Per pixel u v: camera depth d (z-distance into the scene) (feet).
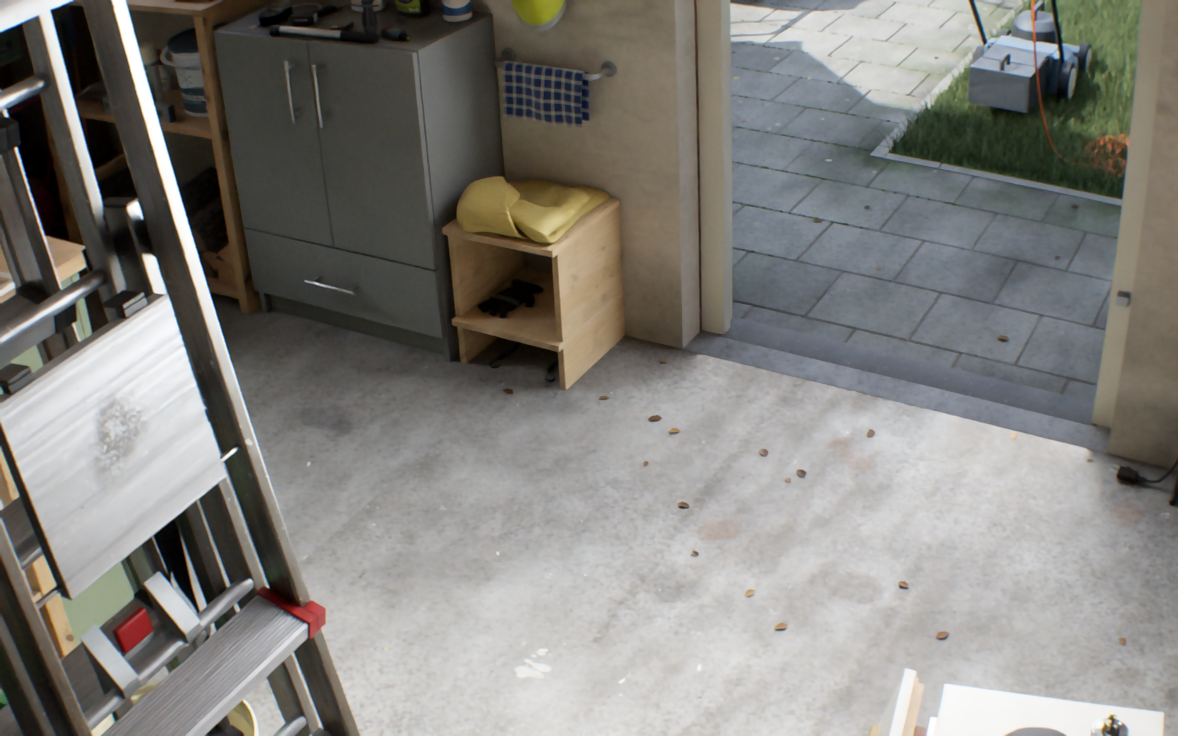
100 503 4.925
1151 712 6.198
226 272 13.386
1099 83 17.169
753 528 10.207
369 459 11.188
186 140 14.391
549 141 12.076
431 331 12.245
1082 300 12.851
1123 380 10.374
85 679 5.575
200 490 5.360
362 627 9.467
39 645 4.716
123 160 14.651
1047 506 10.205
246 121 12.188
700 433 11.285
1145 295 9.958
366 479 10.955
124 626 5.530
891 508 10.313
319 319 13.133
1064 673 8.680
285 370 12.429
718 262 12.242
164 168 5.036
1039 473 10.565
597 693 8.836
